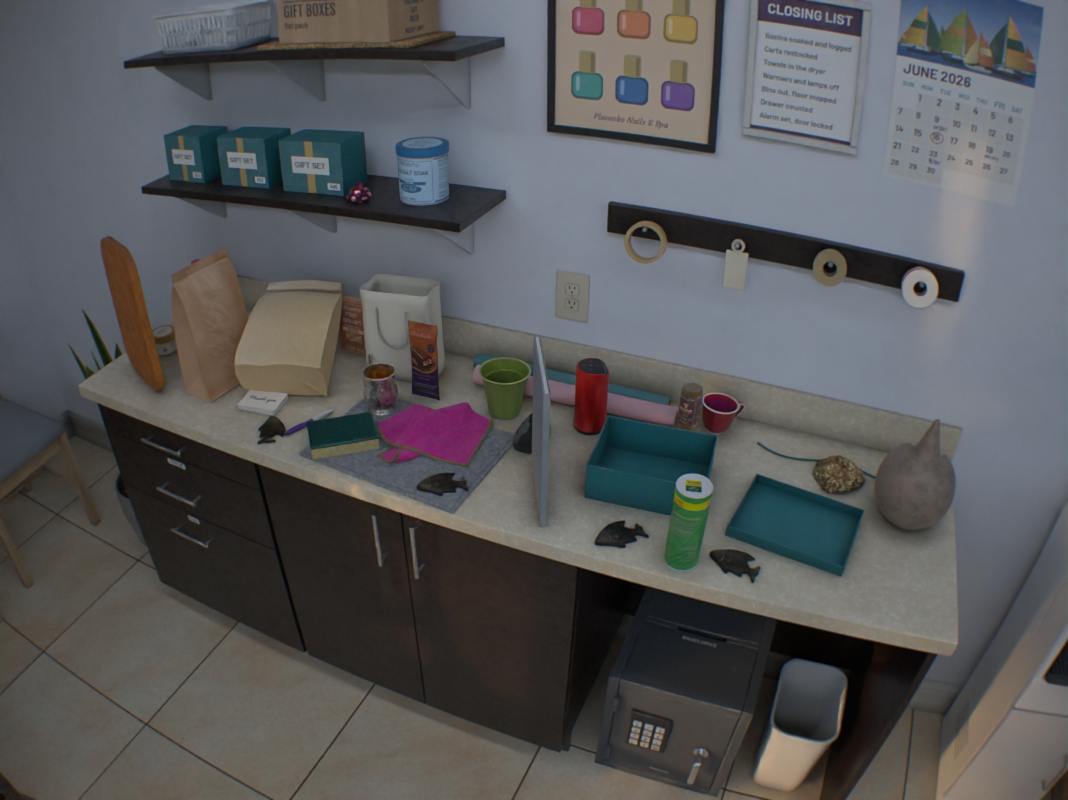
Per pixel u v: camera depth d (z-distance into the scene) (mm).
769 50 1375
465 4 1595
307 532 1838
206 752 1942
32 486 2946
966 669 1850
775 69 1389
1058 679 1299
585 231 1753
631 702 1751
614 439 1685
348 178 1774
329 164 1745
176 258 2386
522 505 1547
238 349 1830
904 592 1283
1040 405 1442
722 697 1654
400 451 1674
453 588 1701
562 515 1519
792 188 1499
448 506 1540
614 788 1873
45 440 2452
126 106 2167
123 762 1873
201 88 1959
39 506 2837
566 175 1705
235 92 1969
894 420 1614
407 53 1455
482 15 1593
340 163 1732
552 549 1452
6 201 2673
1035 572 1541
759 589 1325
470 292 1968
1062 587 1342
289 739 2007
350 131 1800
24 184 2599
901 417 1603
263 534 1934
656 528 1479
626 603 2228
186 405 1863
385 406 1797
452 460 1664
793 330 1647
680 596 1941
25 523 2741
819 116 1395
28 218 2685
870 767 1833
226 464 1853
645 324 1802
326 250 2100
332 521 1770
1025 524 1581
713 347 1754
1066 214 1238
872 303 1534
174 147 1925
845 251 1493
